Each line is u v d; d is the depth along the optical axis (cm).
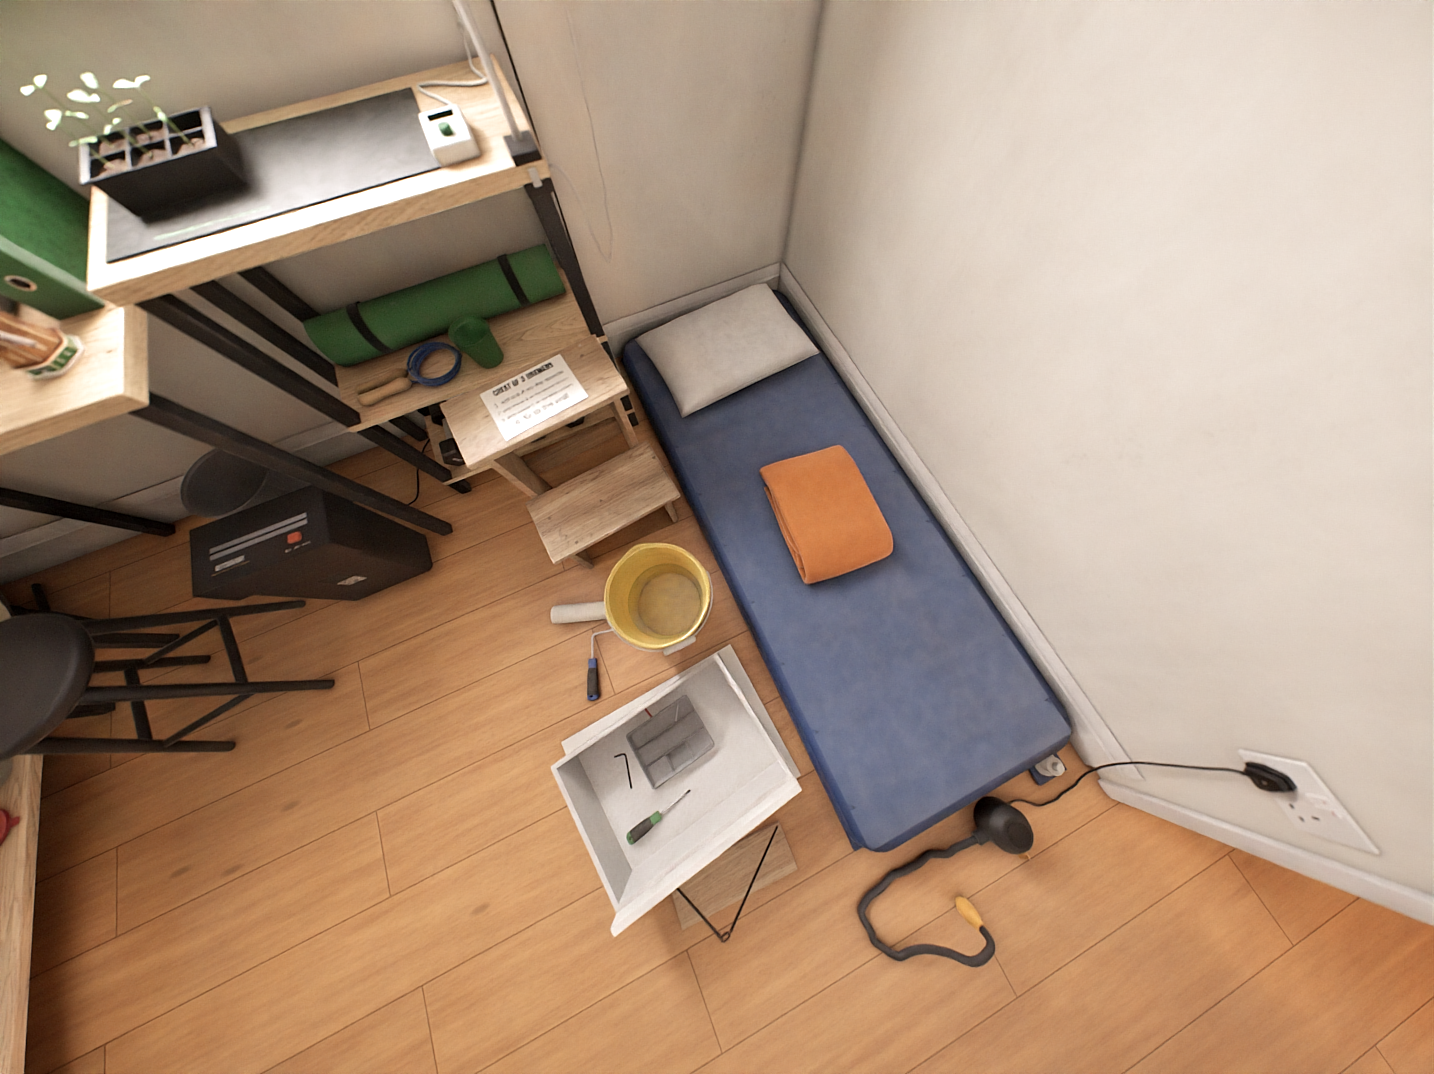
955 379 94.9
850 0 79.9
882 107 83.2
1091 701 97.3
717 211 117.0
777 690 112.1
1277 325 47.8
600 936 95.2
